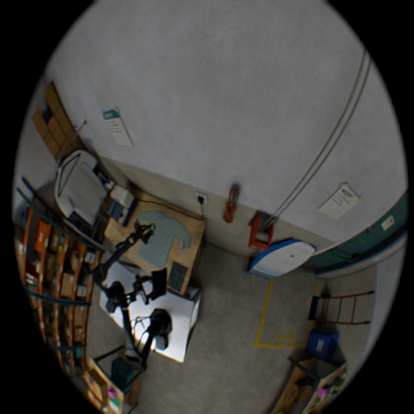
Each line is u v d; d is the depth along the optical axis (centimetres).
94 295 127.4
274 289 147.5
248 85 24.6
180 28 15.7
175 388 80.2
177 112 38.4
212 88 28.6
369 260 42.4
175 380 88.2
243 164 47.0
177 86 30.4
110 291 66.6
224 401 69.5
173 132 46.5
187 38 18.1
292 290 143.3
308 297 133.7
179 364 102.8
